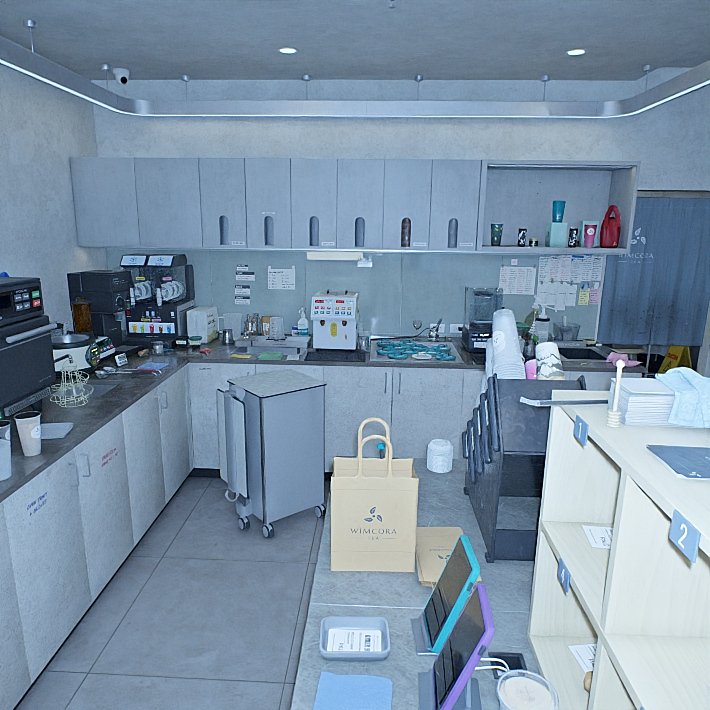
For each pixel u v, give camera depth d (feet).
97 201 12.988
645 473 2.398
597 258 14.089
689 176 13.567
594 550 3.434
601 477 3.675
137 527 9.823
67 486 7.526
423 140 13.660
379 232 12.856
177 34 10.269
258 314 14.849
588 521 3.755
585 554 3.392
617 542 2.610
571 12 8.968
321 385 10.705
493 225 12.884
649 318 14.601
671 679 2.457
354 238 12.915
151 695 7.073
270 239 13.170
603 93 13.220
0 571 6.185
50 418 8.393
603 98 13.246
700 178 13.565
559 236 12.920
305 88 13.505
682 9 8.761
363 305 14.660
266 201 12.809
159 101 13.293
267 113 13.245
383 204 12.767
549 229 12.996
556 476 3.688
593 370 11.811
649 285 14.393
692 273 14.236
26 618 6.673
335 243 12.962
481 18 9.292
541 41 10.416
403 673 3.713
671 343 14.754
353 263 14.412
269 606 8.753
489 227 14.014
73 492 7.681
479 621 3.261
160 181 12.814
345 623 4.099
